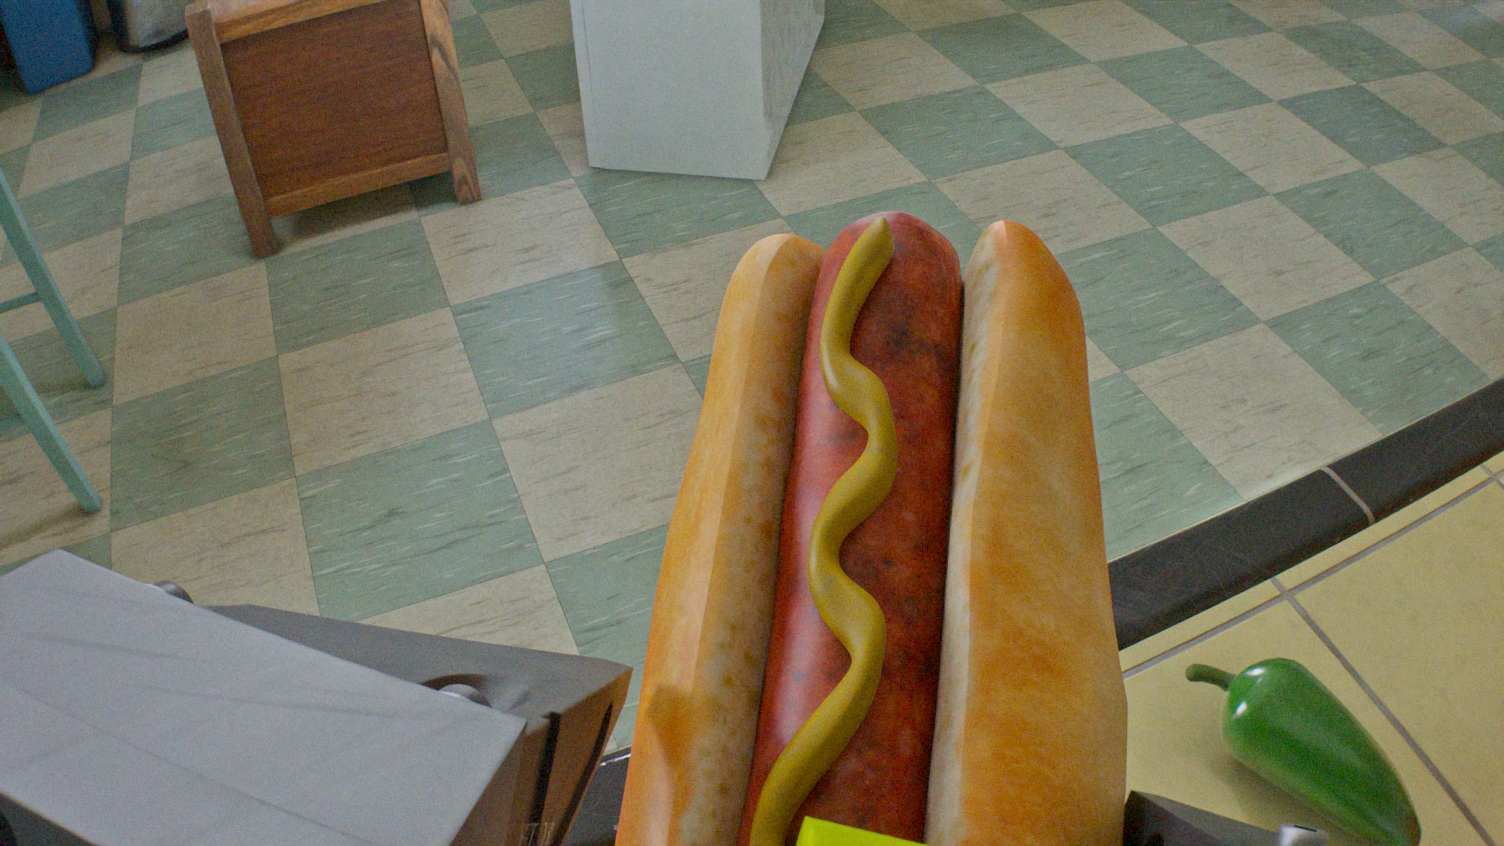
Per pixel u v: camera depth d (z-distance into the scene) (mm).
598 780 289
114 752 61
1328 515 347
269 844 58
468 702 82
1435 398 1709
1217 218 2100
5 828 54
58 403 1799
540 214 2159
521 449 1692
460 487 1637
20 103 2760
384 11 1920
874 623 135
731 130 2164
